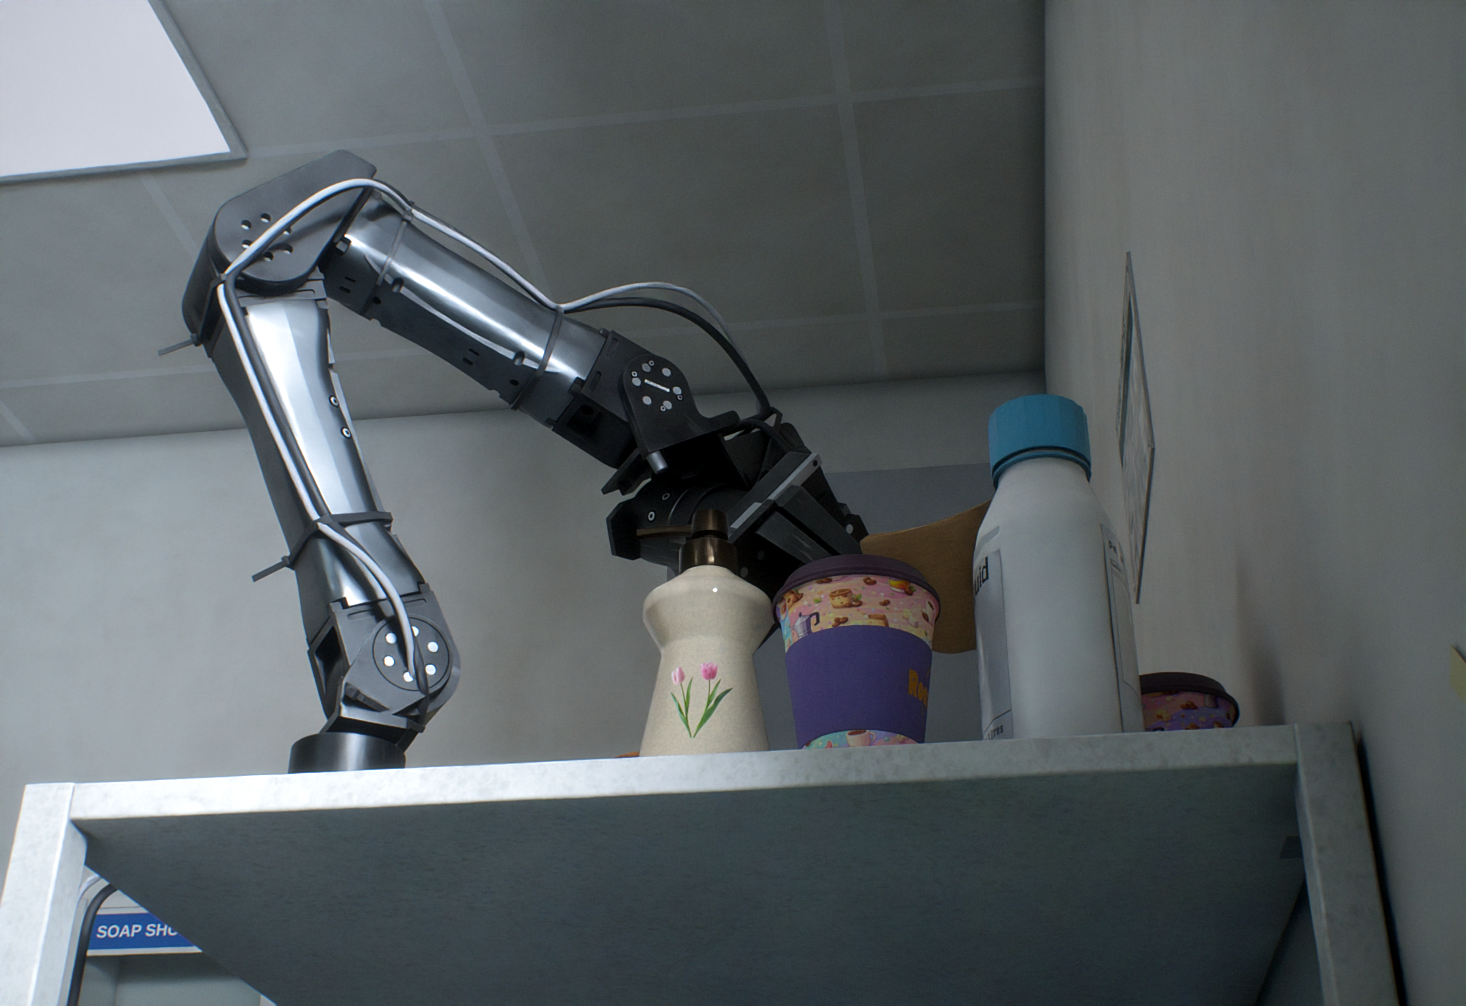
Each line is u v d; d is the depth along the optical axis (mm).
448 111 2959
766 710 2502
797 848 859
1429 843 661
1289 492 910
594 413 1151
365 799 815
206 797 827
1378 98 664
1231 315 1066
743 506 1074
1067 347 2754
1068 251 2571
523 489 3626
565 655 3429
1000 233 3224
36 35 2791
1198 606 1320
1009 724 867
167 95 2908
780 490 1071
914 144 3022
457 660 1005
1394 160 647
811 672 872
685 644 916
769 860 873
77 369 3607
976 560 936
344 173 1100
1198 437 1257
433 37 2813
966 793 796
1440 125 583
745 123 2981
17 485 3805
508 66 2868
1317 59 768
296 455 1004
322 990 1080
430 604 1013
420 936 984
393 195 1104
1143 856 867
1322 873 738
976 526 1007
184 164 3073
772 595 1067
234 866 886
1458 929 626
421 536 3604
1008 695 873
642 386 1138
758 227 3214
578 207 3169
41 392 3679
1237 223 1019
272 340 1041
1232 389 1082
